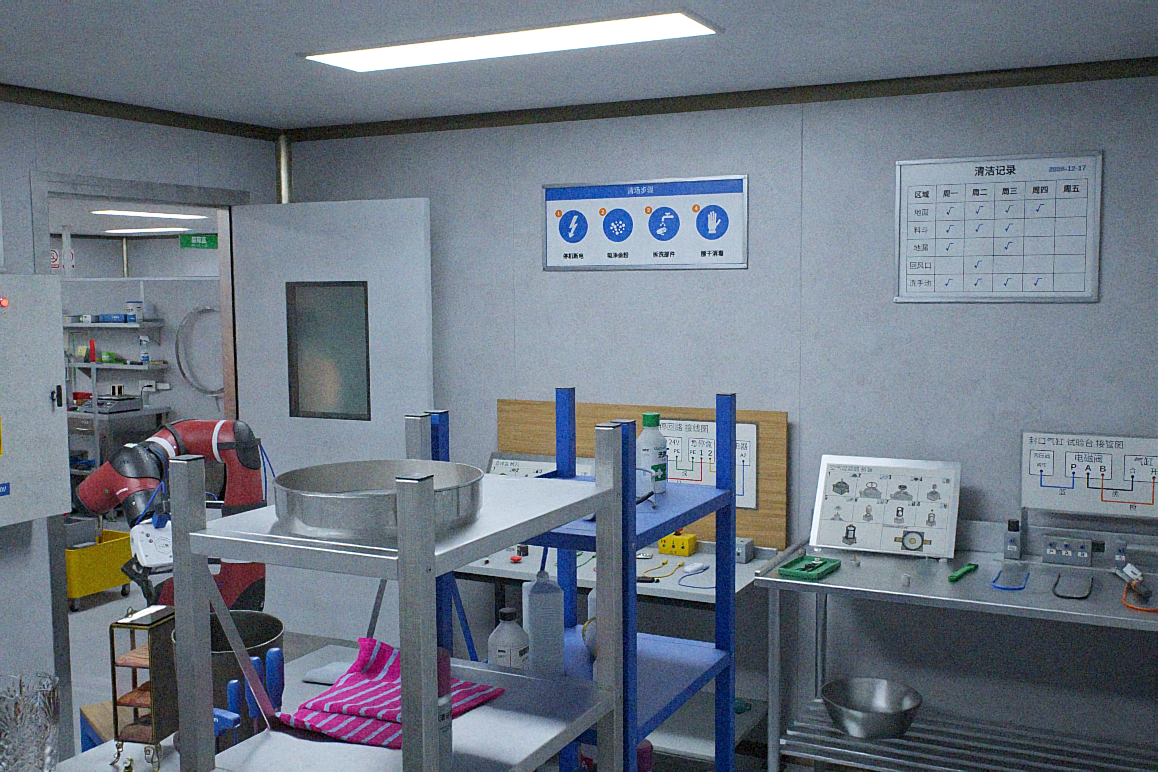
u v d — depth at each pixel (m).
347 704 1.879
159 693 2.294
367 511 1.565
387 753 1.727
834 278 4.045
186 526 1.621
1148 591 3.240
